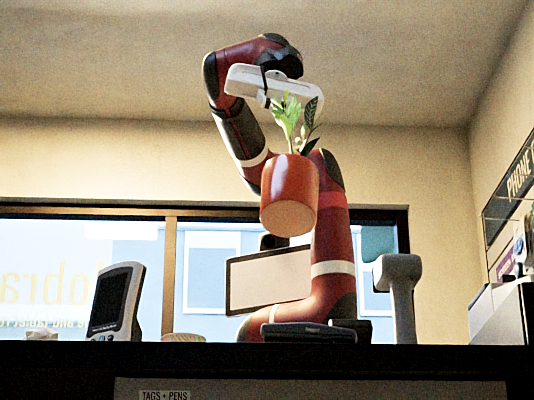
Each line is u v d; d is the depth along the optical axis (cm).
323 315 228.2
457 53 347.3
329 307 228.8
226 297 254.7
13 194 369.0
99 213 373.6
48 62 349.7
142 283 150.8
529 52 318.4
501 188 335.3
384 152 387.6
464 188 383.3
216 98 221.6
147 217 376.1
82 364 135.7
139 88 365.9
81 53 344.8
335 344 139.5
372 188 380.5
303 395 139.1
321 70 356.2
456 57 349.5
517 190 317.8
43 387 145.2
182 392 138.0
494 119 356.1
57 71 355.0
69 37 336.1
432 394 140.5
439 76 360.6
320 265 234.0
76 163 376.3
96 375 139.6
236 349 138.1
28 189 370.3
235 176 378.6
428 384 141.0
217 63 216.5
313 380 140.1
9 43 338.9
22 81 360.7
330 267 232.8
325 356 138.6
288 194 163.6
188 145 382.9
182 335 170.2
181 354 137.3
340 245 235.2
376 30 334.3
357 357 138.9
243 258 257.1
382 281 161.3
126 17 326.2
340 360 138.5
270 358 137.9
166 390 138.0
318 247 236.0
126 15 325.2
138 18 326.7
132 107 378.1
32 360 135.5
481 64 353.7
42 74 356.7
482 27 333.3
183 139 383.8
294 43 340.7
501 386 141.6
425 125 393.0
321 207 239.2
